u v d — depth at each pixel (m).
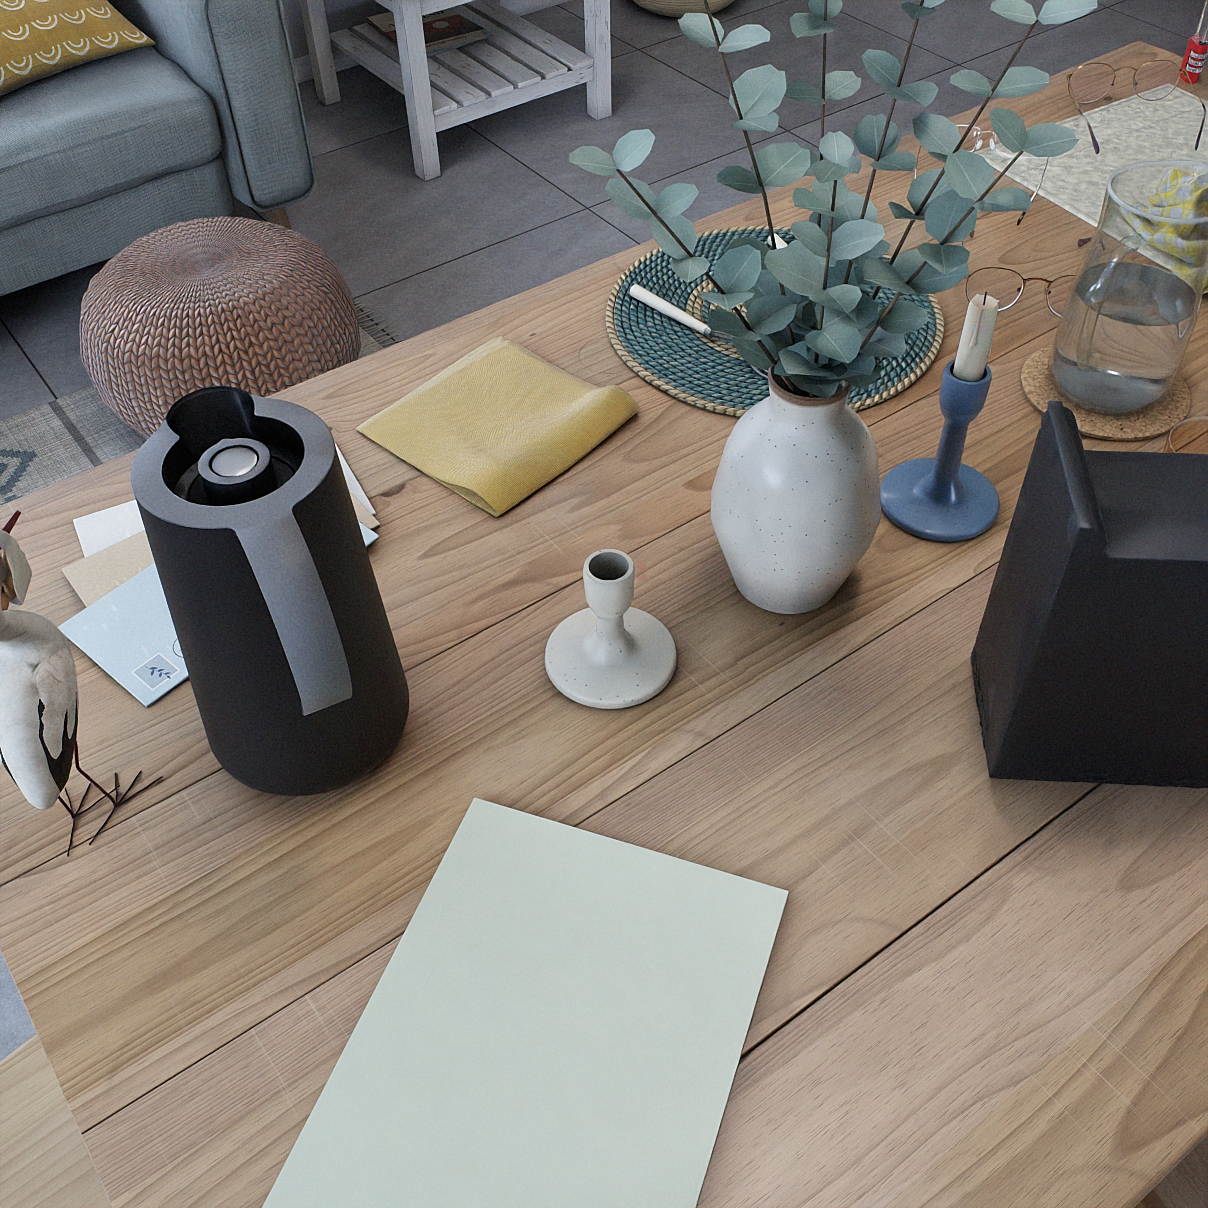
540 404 1.108
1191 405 1.099
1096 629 0.716
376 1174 0.657
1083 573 0.684
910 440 1.073
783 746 0.852
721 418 1.098
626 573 0.834
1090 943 0.747
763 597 0.918
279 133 2.406
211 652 0.729
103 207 2.332
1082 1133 0.671
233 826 0.815
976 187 0.634
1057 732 0.788
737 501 0.863
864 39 3.423
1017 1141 0.669
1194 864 0.783
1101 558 0.675
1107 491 0.708
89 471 1.063
